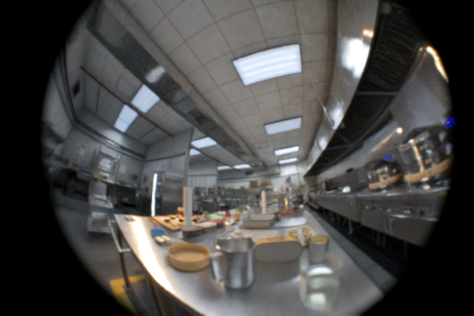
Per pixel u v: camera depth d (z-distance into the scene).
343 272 0.106
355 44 0.676
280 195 7.122
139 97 1.915
